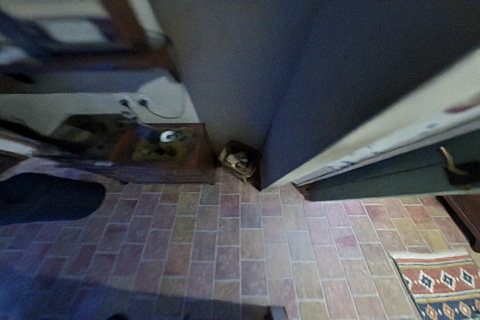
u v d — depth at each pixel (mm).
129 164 689
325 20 333
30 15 269
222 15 383
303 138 446
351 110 257
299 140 475
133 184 1368
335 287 951
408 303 902
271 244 1096
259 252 1065
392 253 1057
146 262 1023
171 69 489
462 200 1128
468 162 400
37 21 281
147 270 997
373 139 280
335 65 299
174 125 844
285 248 1080
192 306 895
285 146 615
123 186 1356
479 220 1040
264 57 494
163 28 411
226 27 410
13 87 611
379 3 203
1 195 775
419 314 872
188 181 1173
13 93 644
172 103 718
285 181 762
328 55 322
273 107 746
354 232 1143
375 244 1094
